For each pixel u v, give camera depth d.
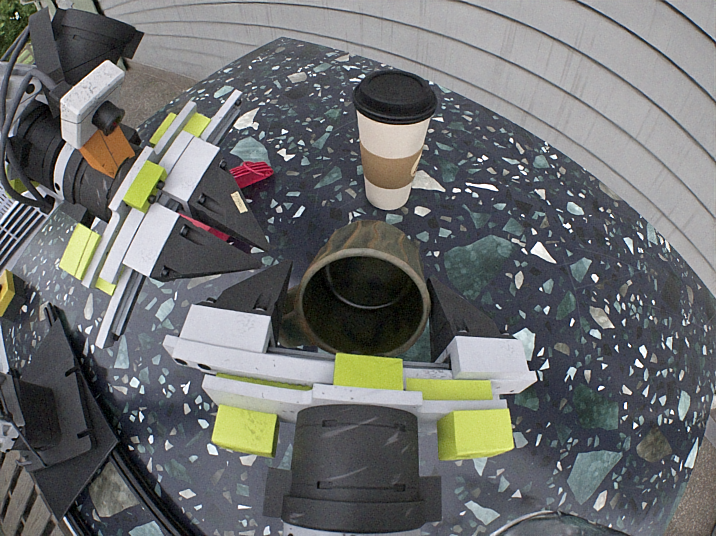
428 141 0.449
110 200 0.145
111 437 0.253
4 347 0.321
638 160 0.494
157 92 1.912
